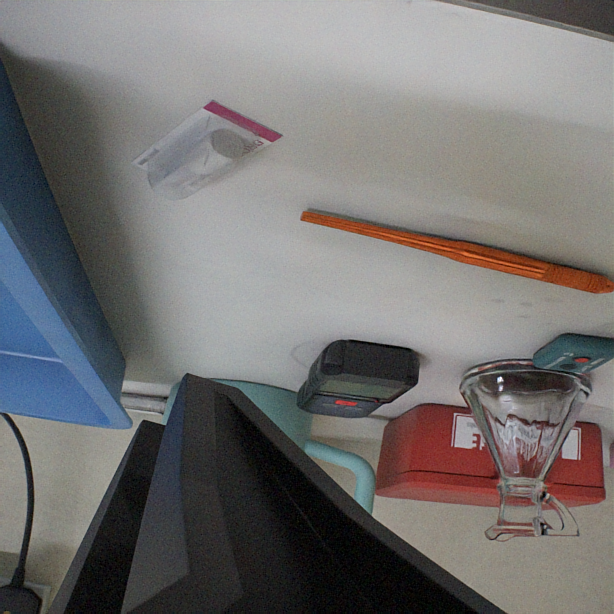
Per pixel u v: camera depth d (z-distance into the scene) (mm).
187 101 198
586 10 158
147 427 122
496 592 667
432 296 321
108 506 104
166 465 89
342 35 166
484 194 232
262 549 85
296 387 511
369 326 369
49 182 252
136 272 329
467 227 255
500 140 201
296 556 87
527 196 230
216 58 178
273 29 166
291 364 453
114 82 191
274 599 78
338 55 173
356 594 86
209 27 167
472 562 679
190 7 160
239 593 59
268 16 161
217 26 166
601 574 692
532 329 349
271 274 315
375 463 715
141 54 179
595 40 156
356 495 494
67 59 182
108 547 99
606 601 678
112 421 450
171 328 406
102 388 354
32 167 222
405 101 189
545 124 191
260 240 283
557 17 154
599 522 721
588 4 160
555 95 178
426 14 155
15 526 623
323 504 94
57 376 481
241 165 230
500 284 300
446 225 255
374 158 218
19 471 649
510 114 189
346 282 316
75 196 261
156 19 165
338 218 252
